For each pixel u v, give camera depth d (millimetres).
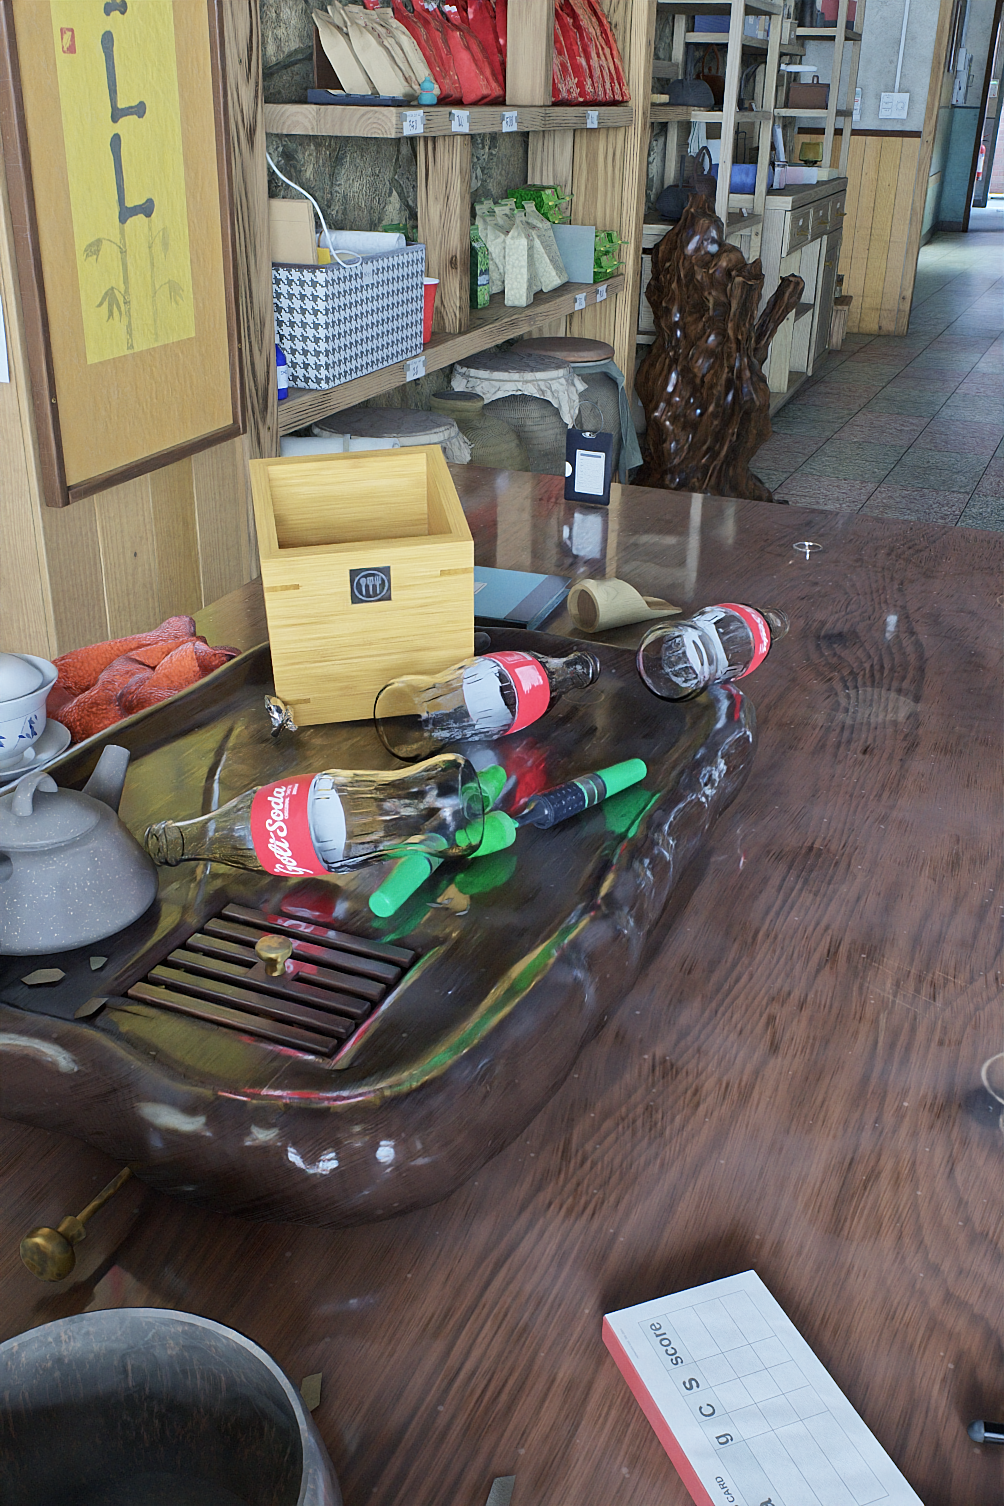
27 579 1629
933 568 1372
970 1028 691
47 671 929
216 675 931
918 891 810
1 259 1472
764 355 4148
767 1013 699
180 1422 452
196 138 1736
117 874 665
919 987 722
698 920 776
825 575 1344
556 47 3047
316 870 695
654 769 847
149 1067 560
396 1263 545
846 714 1041
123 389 1678
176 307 1755
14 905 640
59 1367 437
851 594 1294
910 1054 671
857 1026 691
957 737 1008
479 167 3433
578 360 3538
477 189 3487
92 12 1513
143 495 1772
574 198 3670
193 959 653
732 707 902
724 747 855
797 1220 570
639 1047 672
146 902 677
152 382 1732
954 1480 464
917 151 7342
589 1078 650
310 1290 532
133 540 1767
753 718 909
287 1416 431
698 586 1305
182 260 1750
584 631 1189
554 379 3204
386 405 3120
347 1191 532
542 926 685
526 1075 586
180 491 1852
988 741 1003
